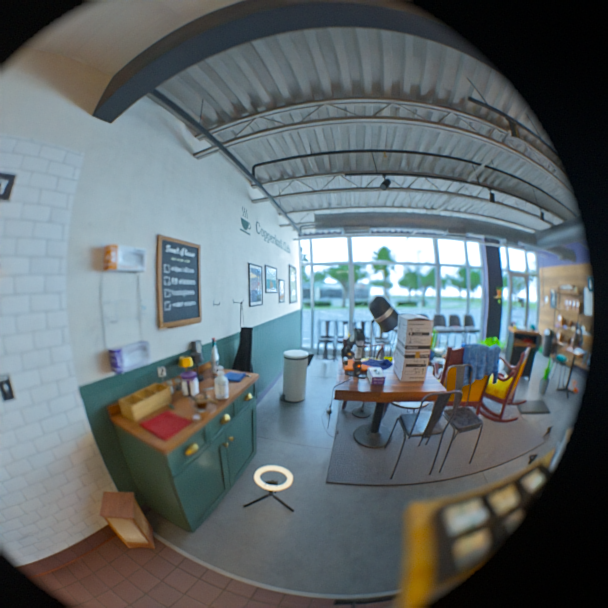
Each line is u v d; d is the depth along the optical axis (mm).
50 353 664
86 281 844
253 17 233
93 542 493
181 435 848
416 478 1024
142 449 832
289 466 1584
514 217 1344
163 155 1200
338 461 1539
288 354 2867
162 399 1109
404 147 1329
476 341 2975
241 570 577
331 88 872
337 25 210
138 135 967
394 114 952
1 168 302
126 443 903
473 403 1325
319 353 5122
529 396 909
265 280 3007
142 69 443
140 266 1073
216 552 715
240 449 1426
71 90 420
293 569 559
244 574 545
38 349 609
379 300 2072
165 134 1170
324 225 2712
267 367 3162
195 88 930
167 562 570
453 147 979
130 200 1032
